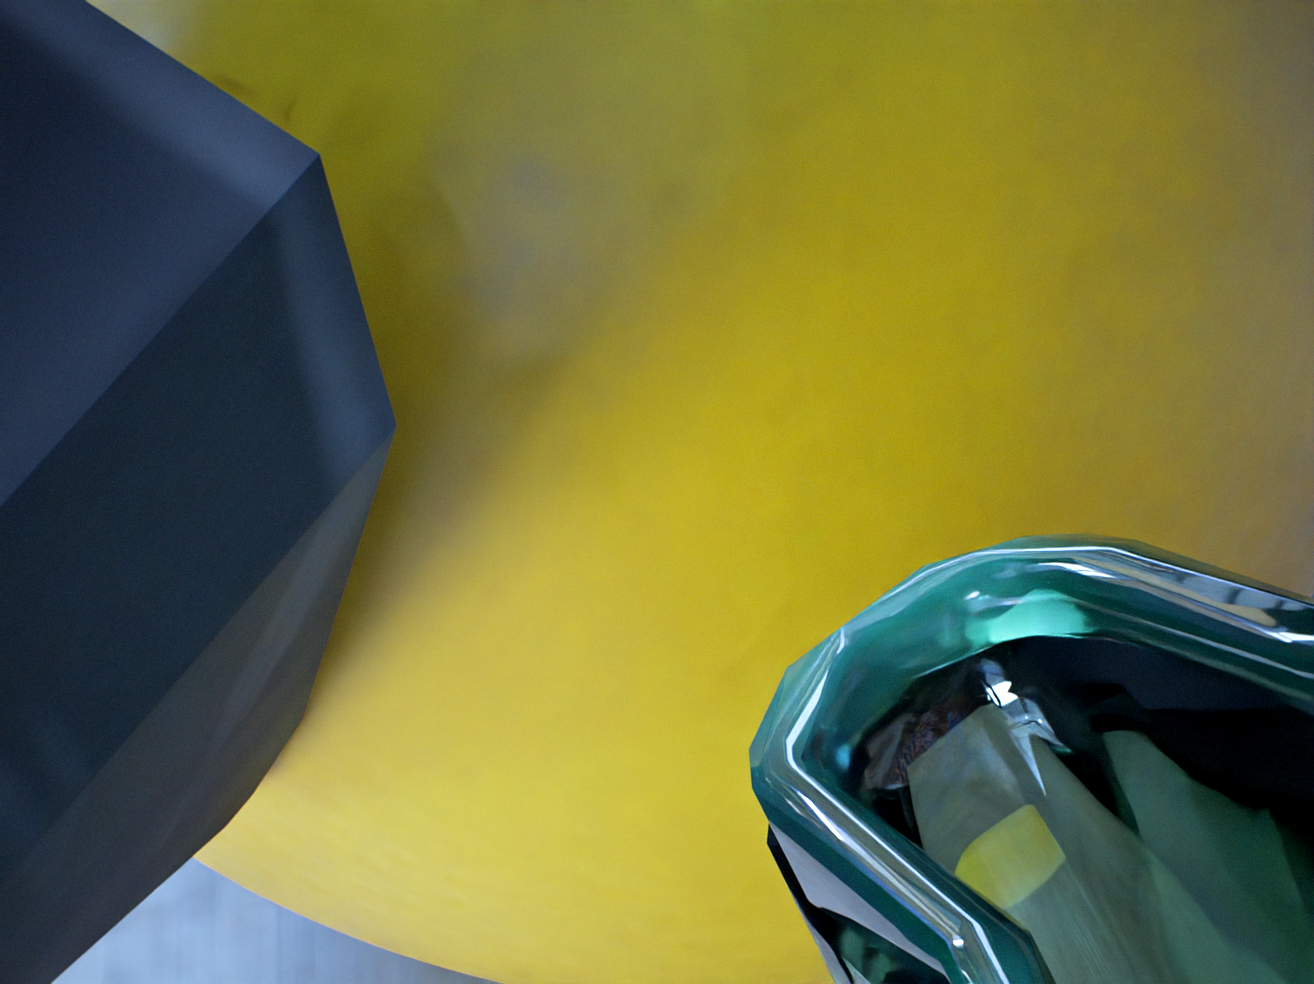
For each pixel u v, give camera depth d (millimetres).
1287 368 110
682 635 100
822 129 94
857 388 97
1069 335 101
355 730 106
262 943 150
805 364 96
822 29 94
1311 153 108
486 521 98
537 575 99
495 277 93
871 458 99
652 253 94
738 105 93
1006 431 101
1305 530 117
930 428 99
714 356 95
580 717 103
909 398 98
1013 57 98
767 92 93
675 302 94
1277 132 106
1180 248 104
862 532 100
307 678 73
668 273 94
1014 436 101
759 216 94
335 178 93
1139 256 102
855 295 96
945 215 97
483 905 113
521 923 113
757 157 94
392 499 98
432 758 105
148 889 84
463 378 95
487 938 116
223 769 69
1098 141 100
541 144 92
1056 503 104
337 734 106
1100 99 100
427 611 100
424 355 95
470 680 102
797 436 97
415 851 111
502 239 93
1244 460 110
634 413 96
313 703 106
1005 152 98
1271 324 109
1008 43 97
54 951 60
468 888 112
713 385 96
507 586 99
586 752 104
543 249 93
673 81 93
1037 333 100
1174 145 102
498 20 91
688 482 97
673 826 106
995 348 100
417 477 97
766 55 93
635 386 95
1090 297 101
